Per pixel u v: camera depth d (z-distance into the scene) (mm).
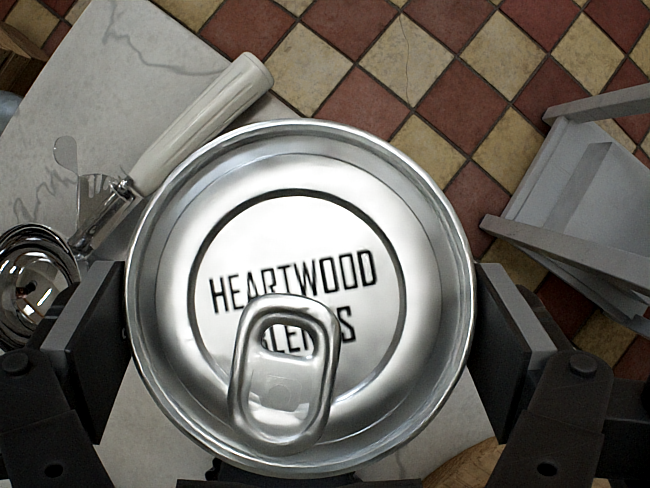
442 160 1170
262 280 116
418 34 1134
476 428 331
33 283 298
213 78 296
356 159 118
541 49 1155
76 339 87
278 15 1112
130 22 288
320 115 1144
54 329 89
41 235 285
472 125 1165
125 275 113
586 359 85
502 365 102
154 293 115
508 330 99
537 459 61
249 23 1109
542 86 1163
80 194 275
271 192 117
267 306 114
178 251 115
